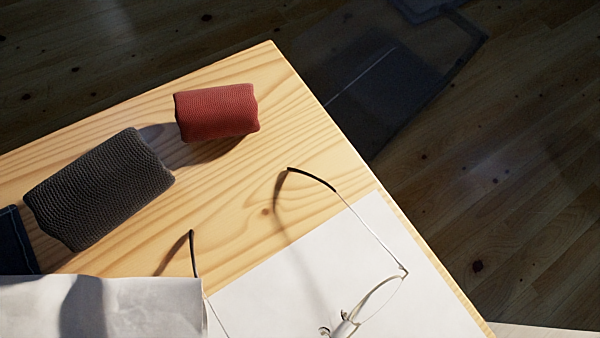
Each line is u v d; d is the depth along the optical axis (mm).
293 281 263
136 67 1264
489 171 1251
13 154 279
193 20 1383
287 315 253
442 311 266
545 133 1351
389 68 1394
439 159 1247
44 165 278
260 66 342
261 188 291
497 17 1595
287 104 327
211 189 286
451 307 268
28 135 1113
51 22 1305
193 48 1326
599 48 1594
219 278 258
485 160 1268
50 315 227
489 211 1186
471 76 1427
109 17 1344
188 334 221
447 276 278
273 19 1432
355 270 271
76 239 223
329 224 284
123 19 1347
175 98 268
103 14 1347
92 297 226
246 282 259
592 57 1563
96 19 1333
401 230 288
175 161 292
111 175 225
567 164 1303
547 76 1478
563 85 1468
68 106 1170
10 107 1145
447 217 1159
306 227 281
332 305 259
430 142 1272
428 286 272
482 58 1476
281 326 249
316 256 272
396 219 292
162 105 312
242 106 271
